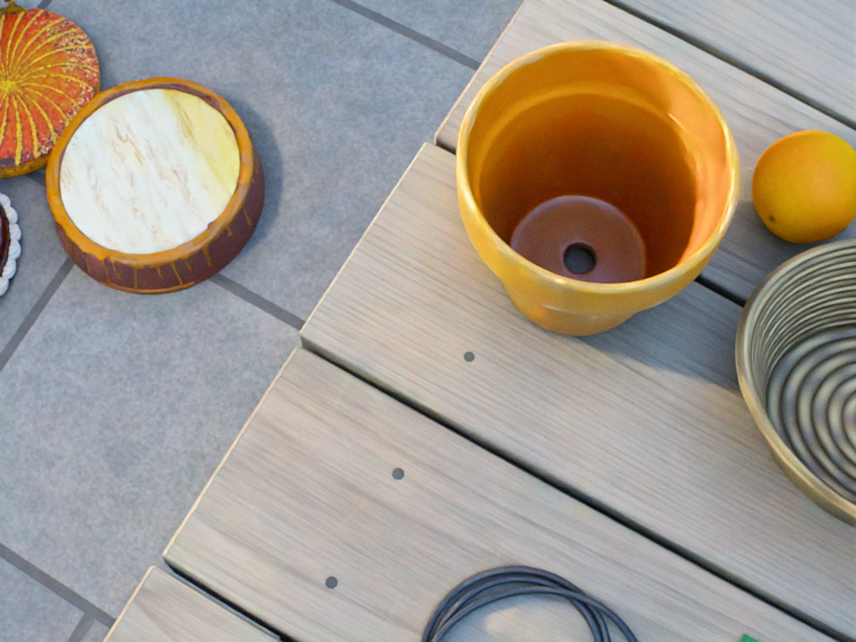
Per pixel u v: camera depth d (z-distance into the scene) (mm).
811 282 742
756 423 697
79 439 1542
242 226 1599
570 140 771
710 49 865
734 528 750
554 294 674
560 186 803
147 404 1558
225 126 1607
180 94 1623
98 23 1742
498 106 719
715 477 760
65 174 1586
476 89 848
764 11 872
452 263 805
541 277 663
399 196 821
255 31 1736
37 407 1555
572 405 775
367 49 1727
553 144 771
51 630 1463
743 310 717
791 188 763
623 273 791
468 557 744
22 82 1661
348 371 798
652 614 733
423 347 787
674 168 746
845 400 771
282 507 753
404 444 767
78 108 1649
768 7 873
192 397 1561
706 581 740
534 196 801
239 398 1562
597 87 737
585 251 809
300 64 1718
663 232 775
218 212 1568
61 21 1698
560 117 752
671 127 732
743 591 739
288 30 1737
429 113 1694
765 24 868
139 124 1610
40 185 1657
